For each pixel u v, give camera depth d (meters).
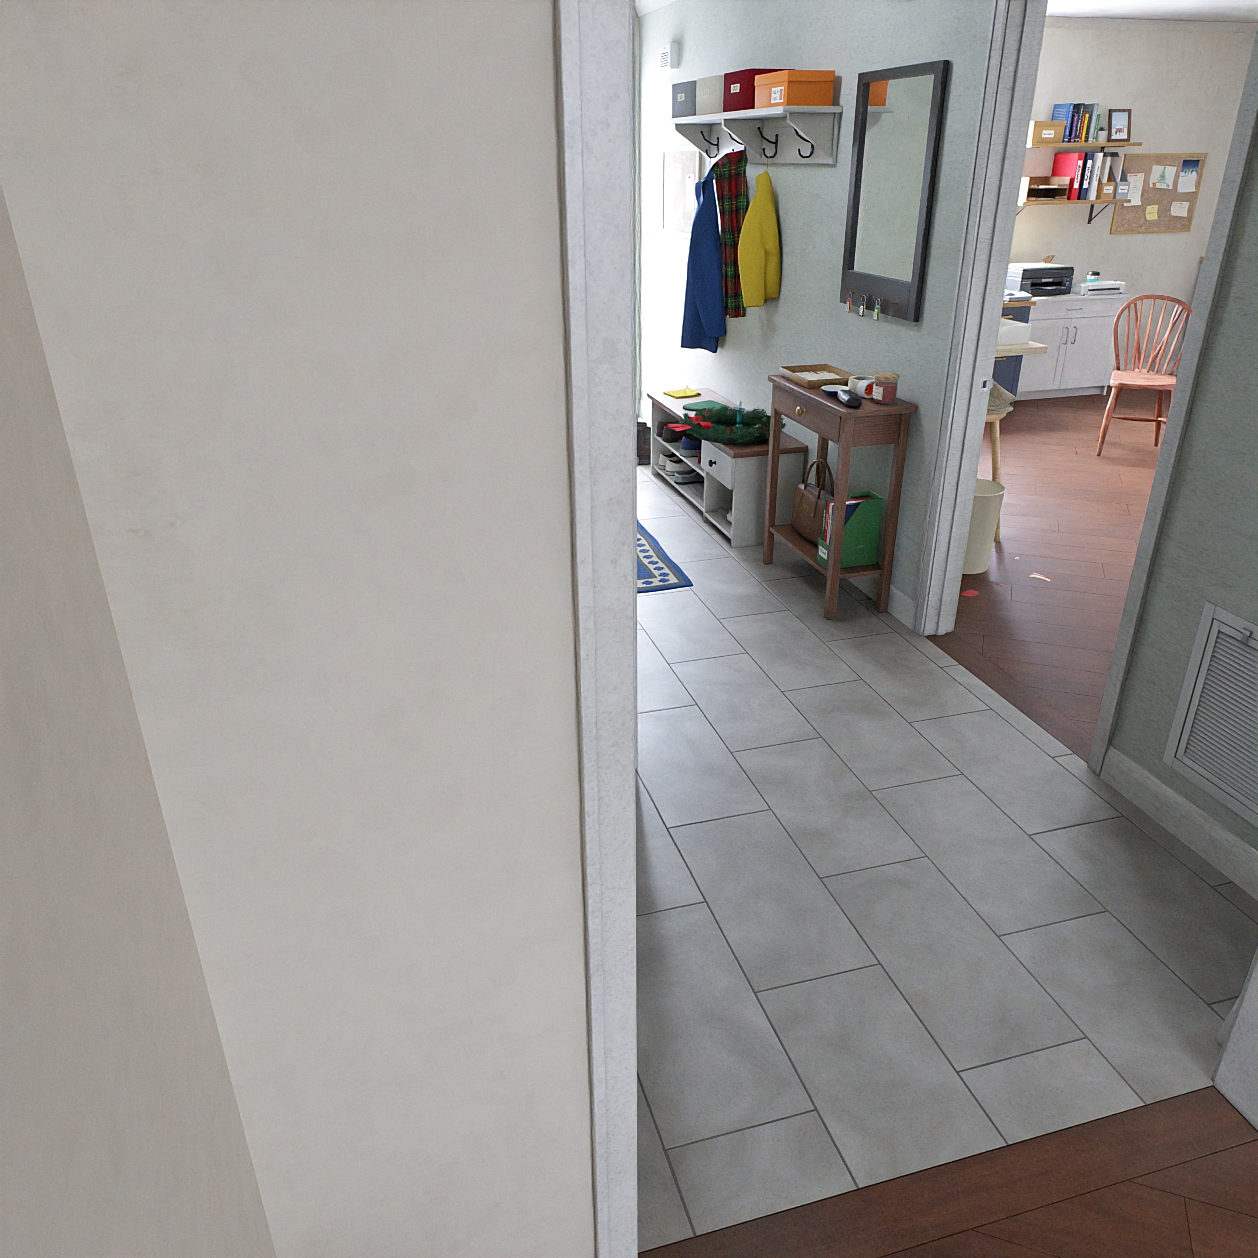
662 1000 2.123
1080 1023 2.057
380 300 0.807
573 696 1.015
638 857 2.557
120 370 0.776
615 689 1.011
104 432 0.792
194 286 0.766
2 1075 0.515
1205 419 2.375
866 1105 1.885
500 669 0.979
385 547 0.895
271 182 0.752
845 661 3.534
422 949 1.097
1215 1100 1.888
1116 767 2.796
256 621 0.890
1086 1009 2.091
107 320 0.760
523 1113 1.250
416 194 0.782
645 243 6.318
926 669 3.474
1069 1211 1.693
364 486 0.867
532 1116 1.257
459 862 1.062
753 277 4.480
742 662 3.534
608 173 0.804
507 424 0.879
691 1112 1.874
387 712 0.964
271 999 1.069
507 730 1.010
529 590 0.952
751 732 3.105
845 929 2.313
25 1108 0.539
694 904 2.396
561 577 0.955
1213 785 2.483
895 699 3.285
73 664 0.727
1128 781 2.757
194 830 0.960
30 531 0.671
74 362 0.765
